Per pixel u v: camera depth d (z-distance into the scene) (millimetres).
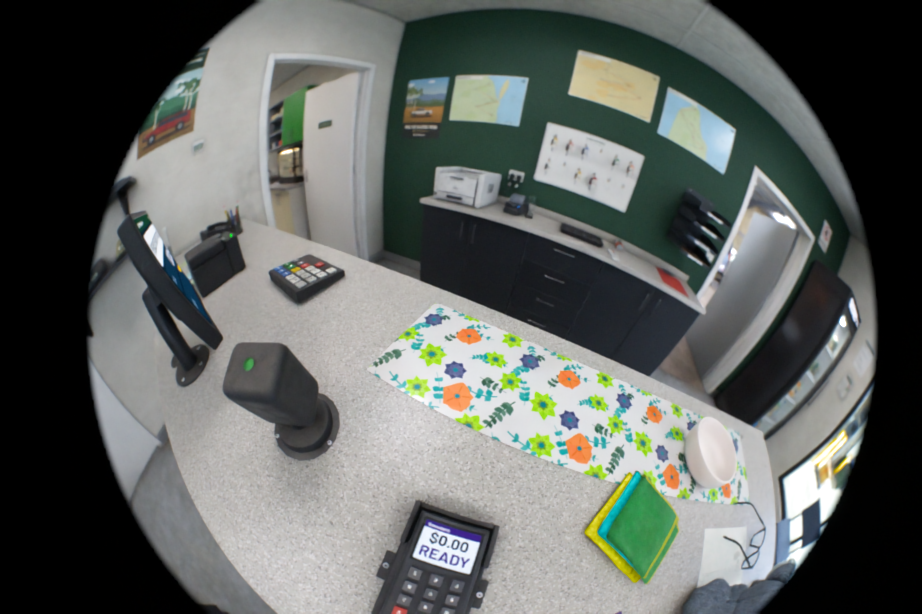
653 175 1128
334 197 1866
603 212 1455
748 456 289
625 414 377
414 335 438
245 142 610
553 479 279
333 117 1312
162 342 213
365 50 810
